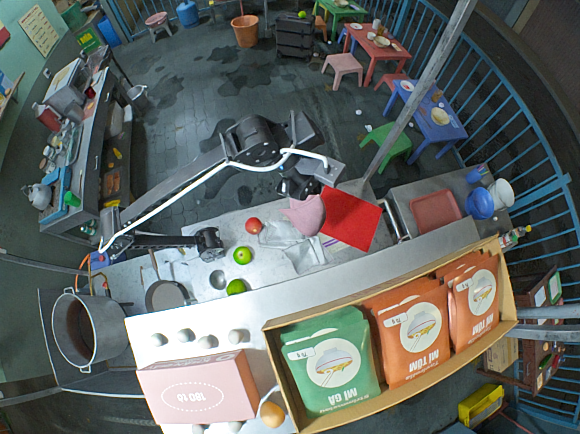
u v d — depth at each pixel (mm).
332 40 2474
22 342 647
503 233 1045
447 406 1371
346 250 982
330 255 976
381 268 426
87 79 1345
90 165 1240
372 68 1972
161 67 2427
